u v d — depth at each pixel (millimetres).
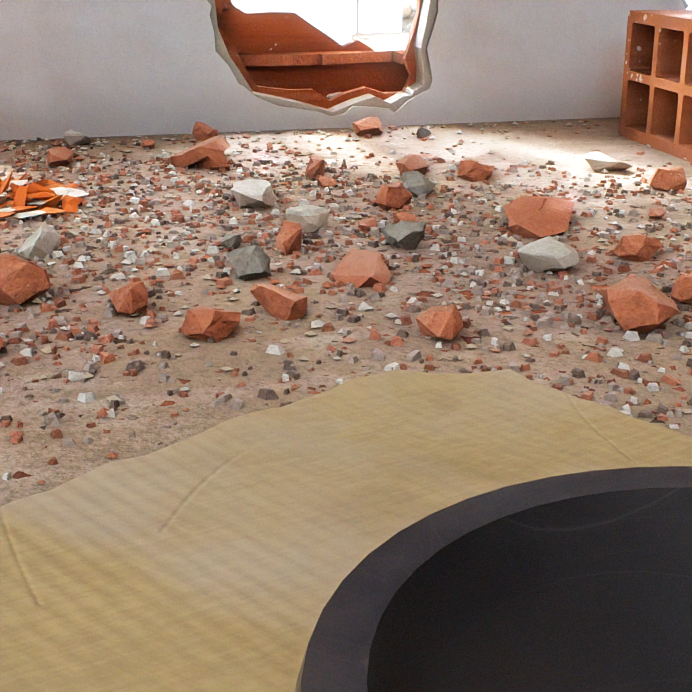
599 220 701
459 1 1012
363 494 353
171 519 338
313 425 399
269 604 296
